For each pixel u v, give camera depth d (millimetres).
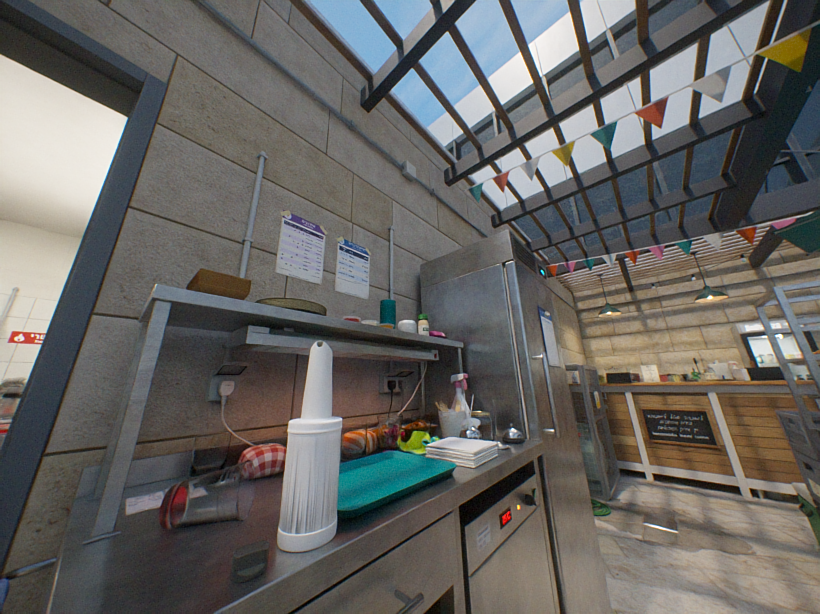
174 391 786
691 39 1434
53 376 633
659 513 2369
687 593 1483
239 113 1115
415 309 1707
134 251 786
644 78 1740
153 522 477
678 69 5517
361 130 1685
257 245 1052
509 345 1242
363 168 1623
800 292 3969
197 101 1003
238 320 720
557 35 7572
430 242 2012
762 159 2152
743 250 4123
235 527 452
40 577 572
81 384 664
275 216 1134
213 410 843
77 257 735
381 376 1350
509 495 816
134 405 491
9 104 1533
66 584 330
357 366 1282
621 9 6533
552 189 2687
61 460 620
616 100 6186
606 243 3817
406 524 485
